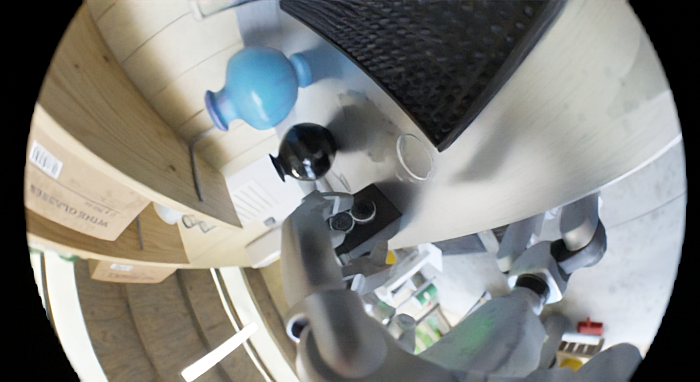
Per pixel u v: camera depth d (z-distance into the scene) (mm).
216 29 251
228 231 1158
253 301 2124
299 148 373
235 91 255
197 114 407
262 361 1377
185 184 355
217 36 268
